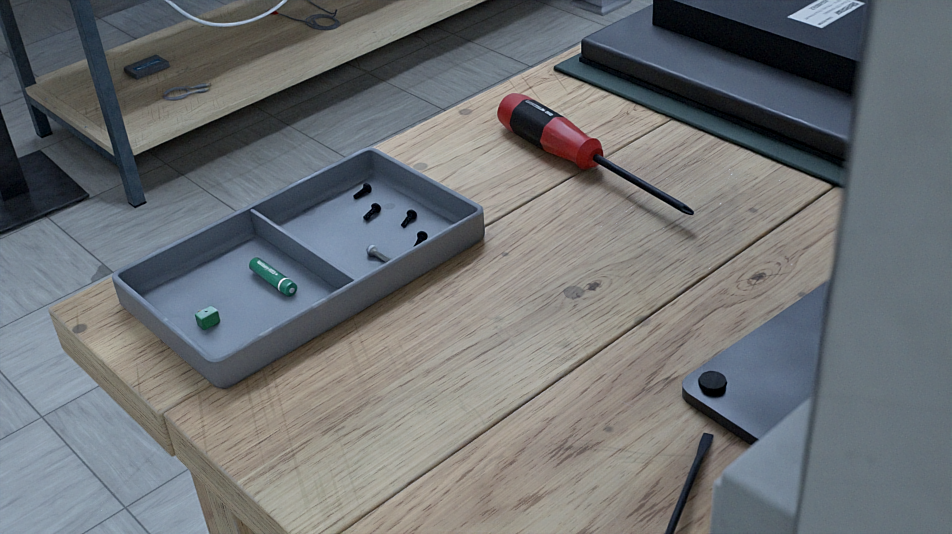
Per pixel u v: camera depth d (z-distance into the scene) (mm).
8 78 3137
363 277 735
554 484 617
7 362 2160
